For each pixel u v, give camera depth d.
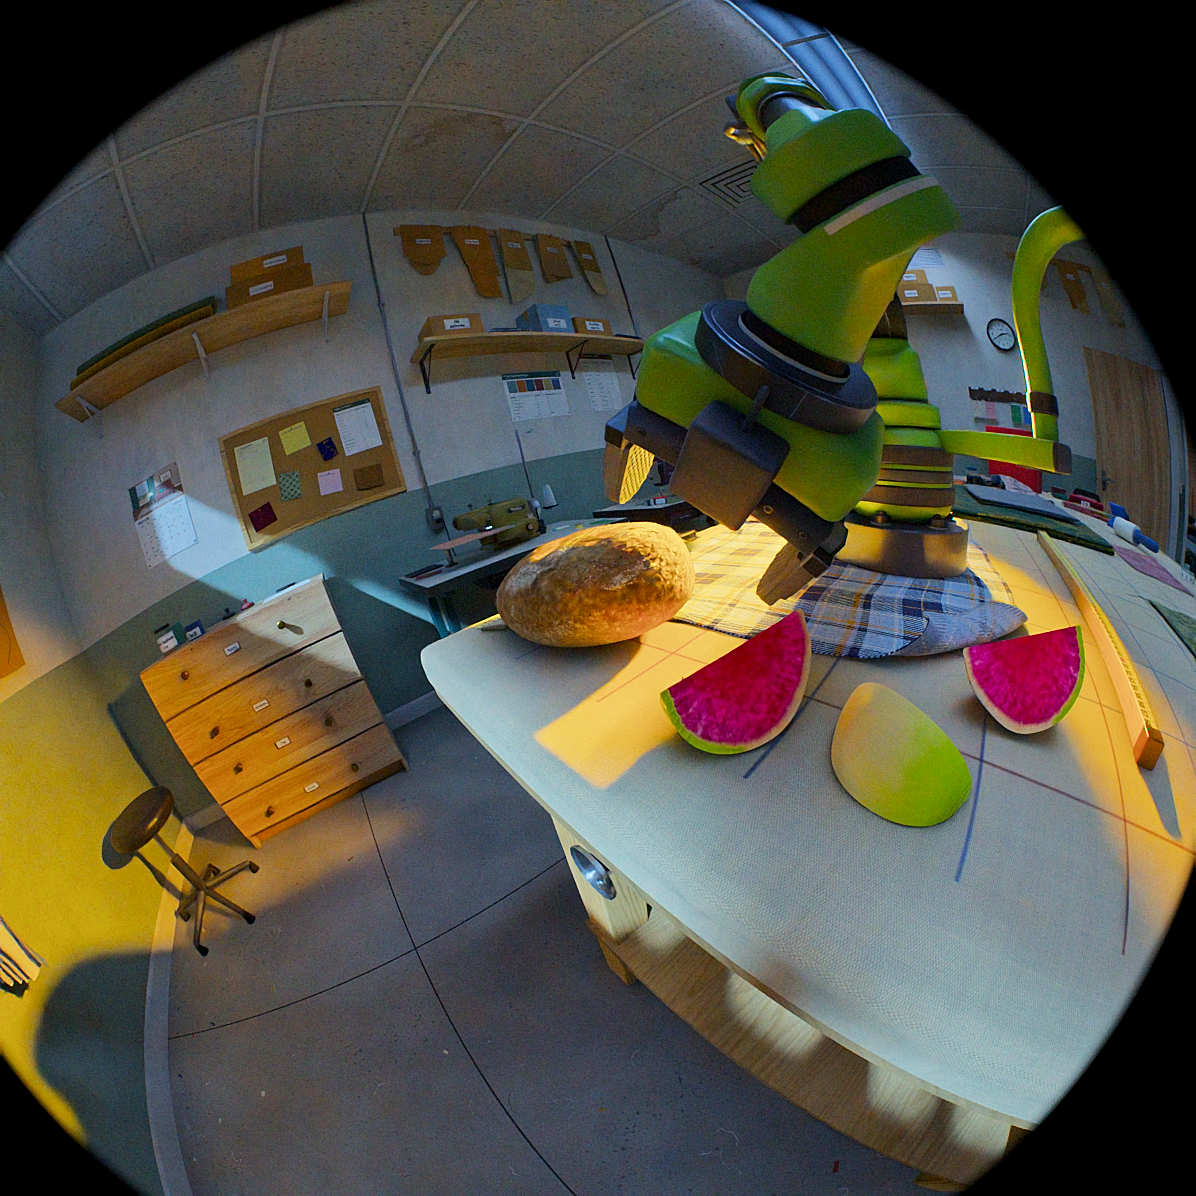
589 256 1.781
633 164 0.967
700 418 0.102
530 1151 0.325
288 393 1.284
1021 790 0.071
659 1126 0.342
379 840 1.275
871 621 0.221
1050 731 0.077
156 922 0.743
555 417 2.086
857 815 0.109
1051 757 0.068
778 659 0.153
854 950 0.068
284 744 1.277
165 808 0.806
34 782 0.418
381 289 1.316
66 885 0.383
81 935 0.331
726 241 1.800
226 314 0.793
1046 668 0.076
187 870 0.875
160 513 1.085
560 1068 0.513
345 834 1.325
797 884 0.097
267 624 1.161
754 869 0.109
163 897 0.874
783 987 0.084
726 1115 0.322
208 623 1.352
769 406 0.089
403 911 0.977
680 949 0.514
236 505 1.297
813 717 0.164
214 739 1.103
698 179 1.042
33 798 0.388
